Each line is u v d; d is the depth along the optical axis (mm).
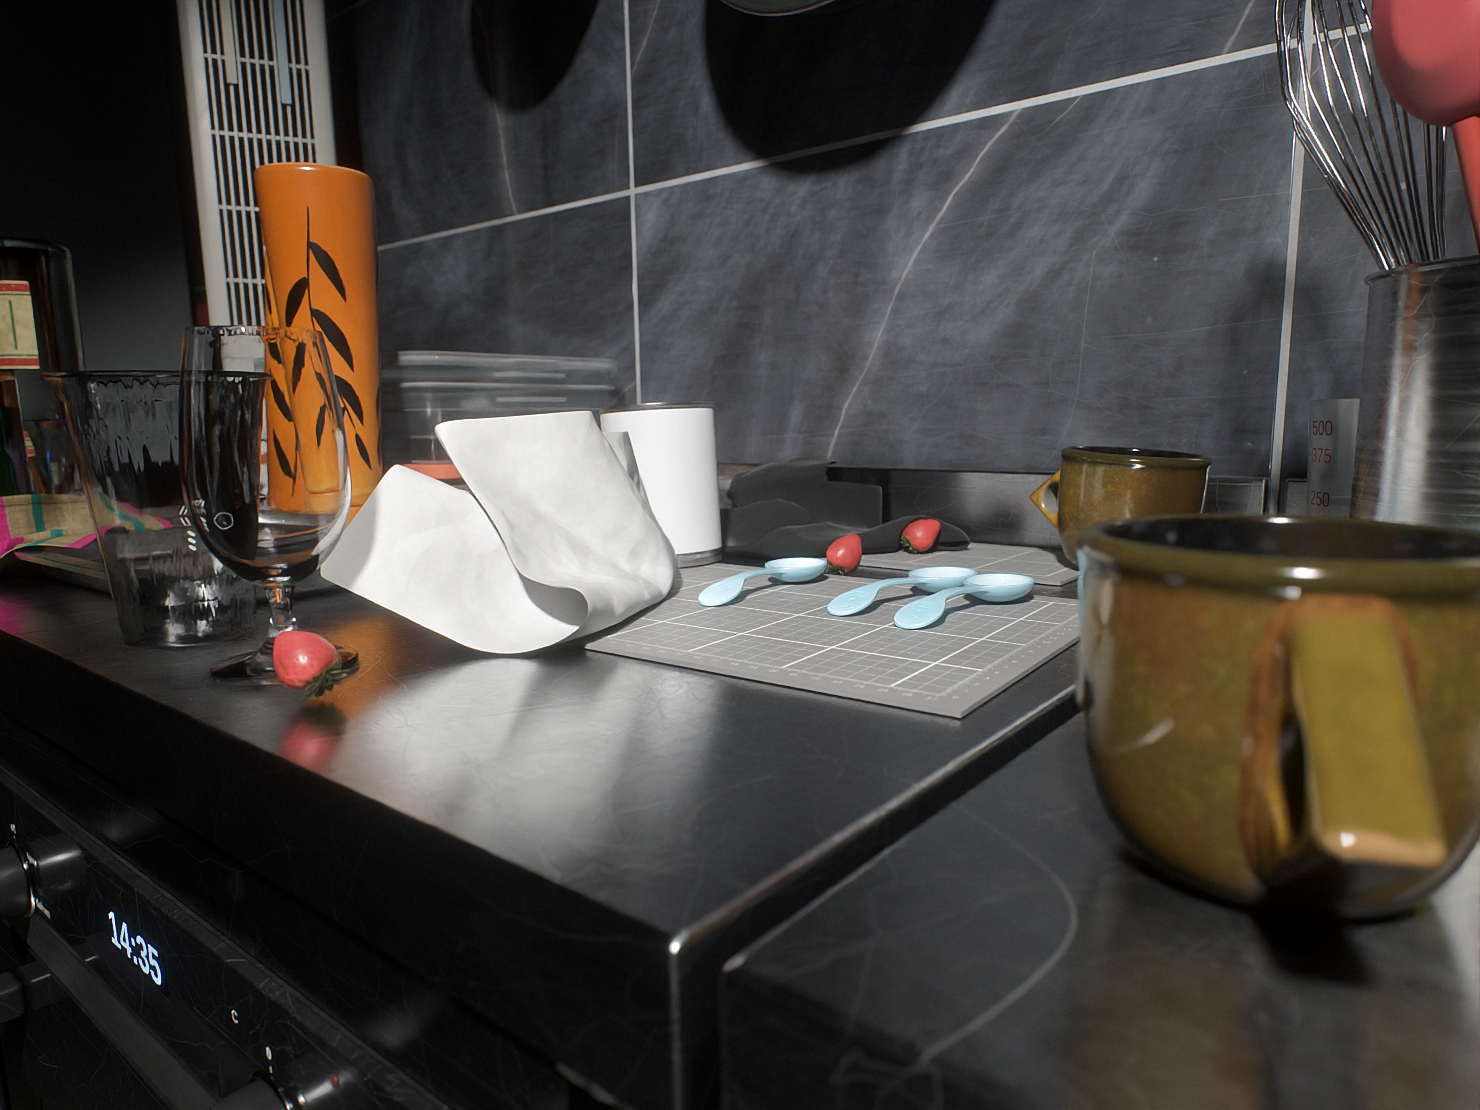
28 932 540
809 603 518
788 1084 176
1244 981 176
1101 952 186
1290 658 169
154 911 399
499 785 275
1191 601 185
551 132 1028
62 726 437
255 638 465
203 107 1025
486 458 473
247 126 1085
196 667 412
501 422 477
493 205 1105
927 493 777
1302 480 608
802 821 248
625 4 938
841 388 839
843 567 606
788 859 227
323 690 361
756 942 193
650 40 924
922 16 747
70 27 1418
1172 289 659
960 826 243
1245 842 186
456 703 355
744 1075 183
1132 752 202
